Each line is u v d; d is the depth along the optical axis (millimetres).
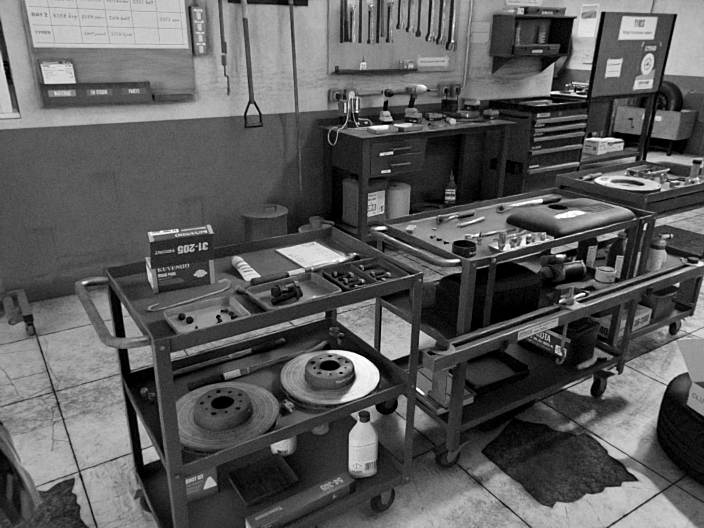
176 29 3401
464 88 4752
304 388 1764
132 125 3452
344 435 2152
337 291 1558
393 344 3056
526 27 4907
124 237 3635
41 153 3244
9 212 3252
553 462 2240
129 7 3235
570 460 2253
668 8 7986
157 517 1785
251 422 1608
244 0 3519
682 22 7871
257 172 3984
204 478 1837
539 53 4813
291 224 4264
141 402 1731
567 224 2135
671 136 7826
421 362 1796
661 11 8068
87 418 2447
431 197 4934
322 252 1907
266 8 3666
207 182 3813
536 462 2238
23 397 2583
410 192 4789
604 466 2226
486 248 2006
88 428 2387
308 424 1611
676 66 8035
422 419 2466
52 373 2762
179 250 1569
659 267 2896
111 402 2553
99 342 3037
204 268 1641
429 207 4684
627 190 2616
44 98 3100
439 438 2353
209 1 3470
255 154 3934
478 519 1967
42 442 2306
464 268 1834
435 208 4659
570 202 2401
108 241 3590
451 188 4692
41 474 2142
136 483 2102
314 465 2002
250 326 1403
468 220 2306
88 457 2227
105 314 3335
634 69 6475
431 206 4700
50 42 3089
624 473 2193
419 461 2225
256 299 1510
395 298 2352
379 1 4060
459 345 1856
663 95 7957
